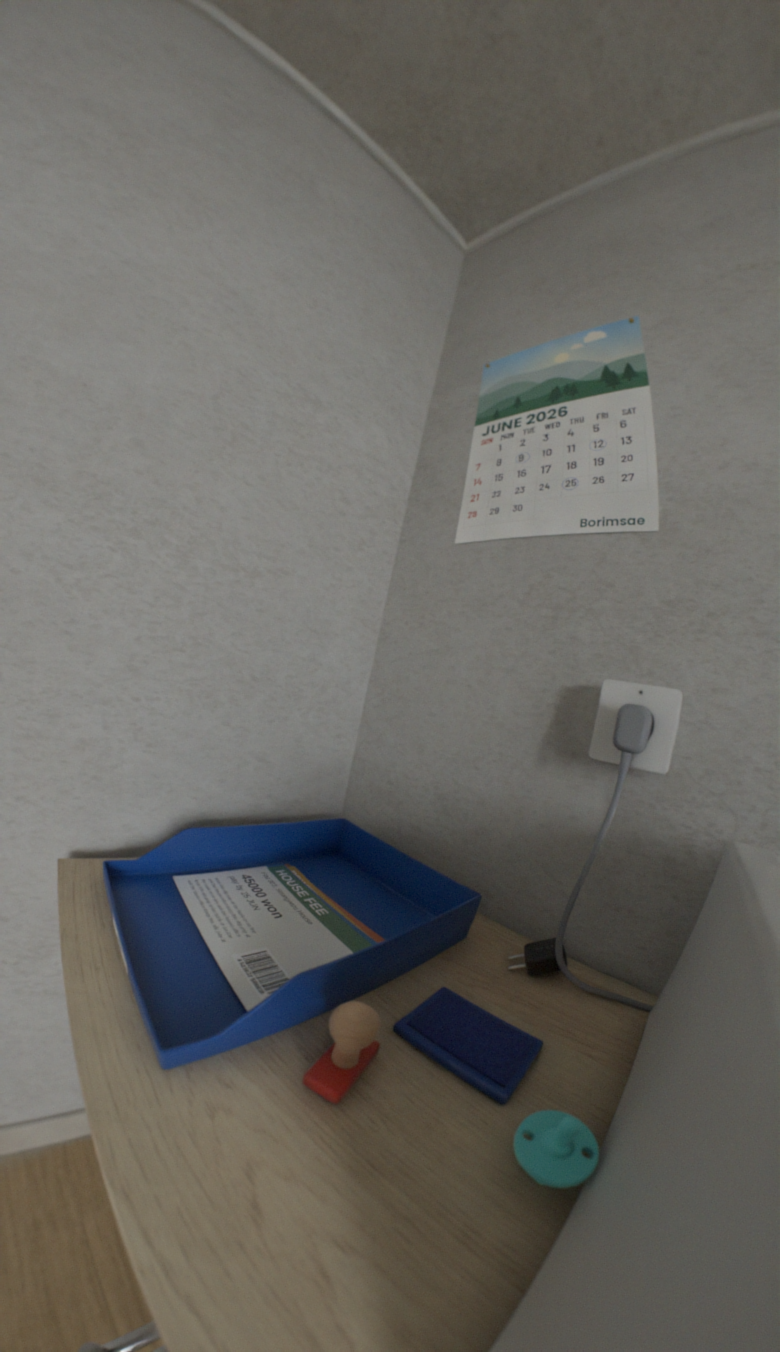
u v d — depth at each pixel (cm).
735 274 22.4
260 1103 14.0
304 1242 6.5
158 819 43.2
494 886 43.3
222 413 39.8
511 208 48.4
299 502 50.7
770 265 18.5
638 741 29.7
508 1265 5.5
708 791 28.4
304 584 53.9
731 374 26.2
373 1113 14.7
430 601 58.0
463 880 46.6
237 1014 20.6
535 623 45.2
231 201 28.0
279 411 45.1
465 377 58.7
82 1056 12.6
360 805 62.5
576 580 41.7
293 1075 16.7
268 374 42.3
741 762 26.5
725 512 28.8
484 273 58.2
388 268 50.3
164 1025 17.4
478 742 48.8
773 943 8.2
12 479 25.3
